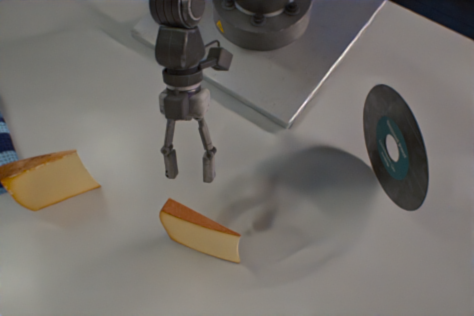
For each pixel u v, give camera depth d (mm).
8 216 714
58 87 821
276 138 768
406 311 643
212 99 805
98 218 711
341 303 649
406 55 841
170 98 538
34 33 877
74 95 813
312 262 675
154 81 823
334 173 738
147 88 817
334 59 816
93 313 648
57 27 883
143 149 763
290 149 759
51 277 671
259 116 788
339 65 833
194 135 773
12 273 675
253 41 807
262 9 790
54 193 697
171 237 681
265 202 718
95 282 667
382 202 715
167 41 527
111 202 722
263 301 652
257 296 655
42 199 697
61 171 658
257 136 770
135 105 801
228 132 775
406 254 679
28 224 708
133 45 861
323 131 773
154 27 855
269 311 646
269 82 796
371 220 703
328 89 810
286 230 698
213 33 847
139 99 807
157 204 719
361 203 715
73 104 804
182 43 519
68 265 679
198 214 591
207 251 670
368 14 861
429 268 669
